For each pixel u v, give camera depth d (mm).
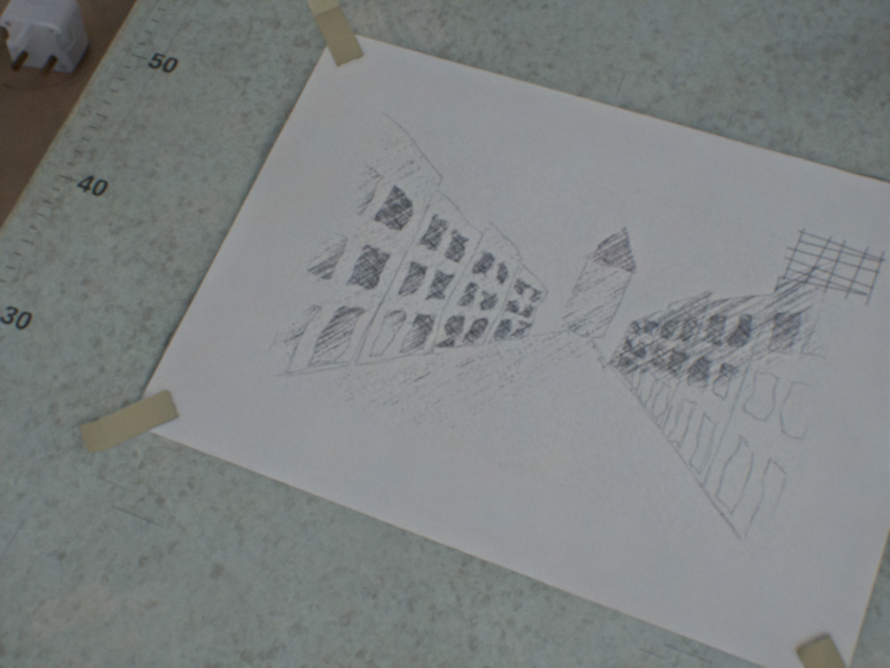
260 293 797
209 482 752
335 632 708
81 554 744
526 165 811
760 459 717
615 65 836
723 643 680
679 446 726
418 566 718
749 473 715
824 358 737
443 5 871
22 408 786
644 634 688
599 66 837
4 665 723
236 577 727
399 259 795
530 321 768
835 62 817
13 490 765
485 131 825
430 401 755
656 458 725
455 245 794
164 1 901
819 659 670
